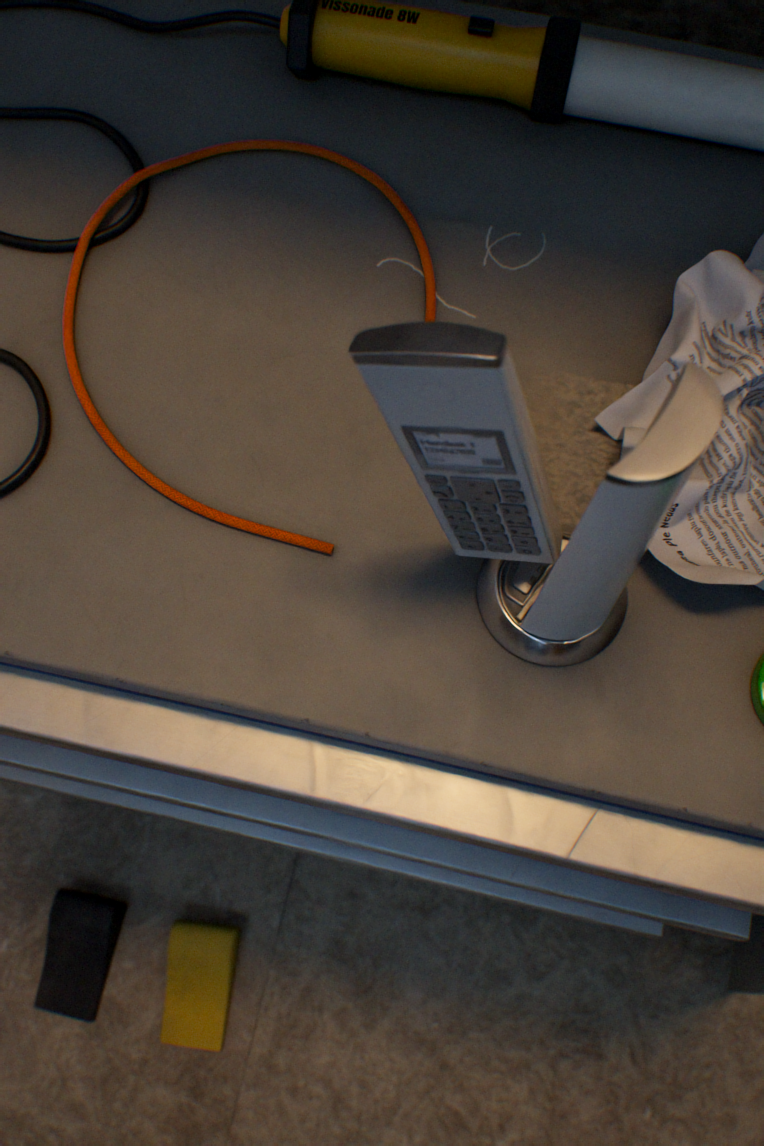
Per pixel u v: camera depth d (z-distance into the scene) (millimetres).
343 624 471
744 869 461
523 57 521
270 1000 1215
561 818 469
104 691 490
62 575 481
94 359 515
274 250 533
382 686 462
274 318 521
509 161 547
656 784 448
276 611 474
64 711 487
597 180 543
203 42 575
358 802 472
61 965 1207
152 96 564
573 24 519
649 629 469
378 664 465
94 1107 1182
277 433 501
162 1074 1192
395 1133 1170
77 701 489
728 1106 1171
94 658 468
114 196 532
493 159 548
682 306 488
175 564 481
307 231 536
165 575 480
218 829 901
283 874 1257
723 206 537
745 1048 1190
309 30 528
